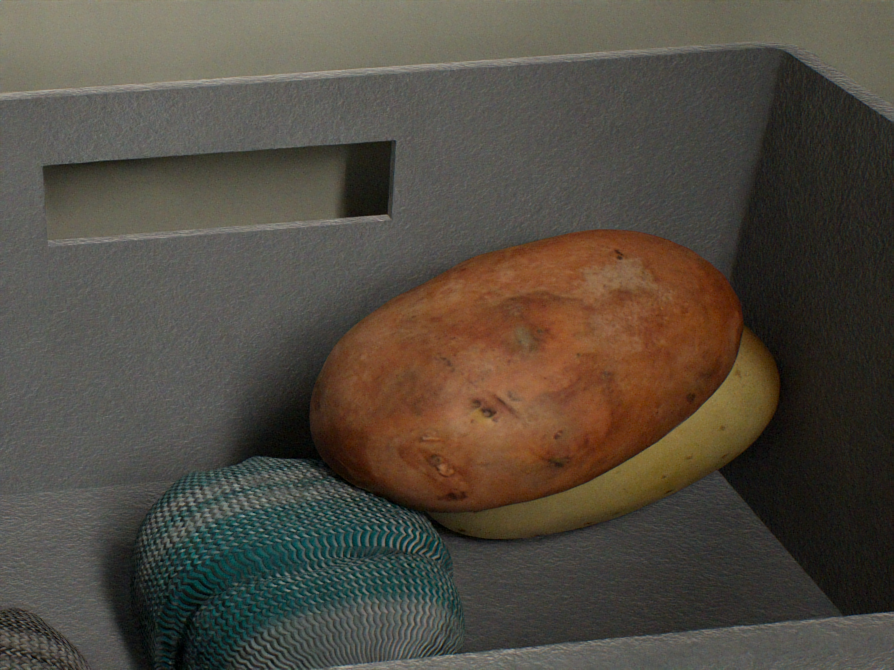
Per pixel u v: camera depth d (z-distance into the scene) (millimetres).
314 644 390
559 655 253
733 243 501
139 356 497
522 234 492
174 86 456
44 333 489
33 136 457
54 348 492
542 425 401
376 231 486
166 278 485
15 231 471
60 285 481
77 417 505
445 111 469
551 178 484
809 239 463
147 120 458
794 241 470
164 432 512
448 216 486
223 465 522
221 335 497
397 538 412
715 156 487
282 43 493
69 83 488
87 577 481
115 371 499
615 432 407
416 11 495
